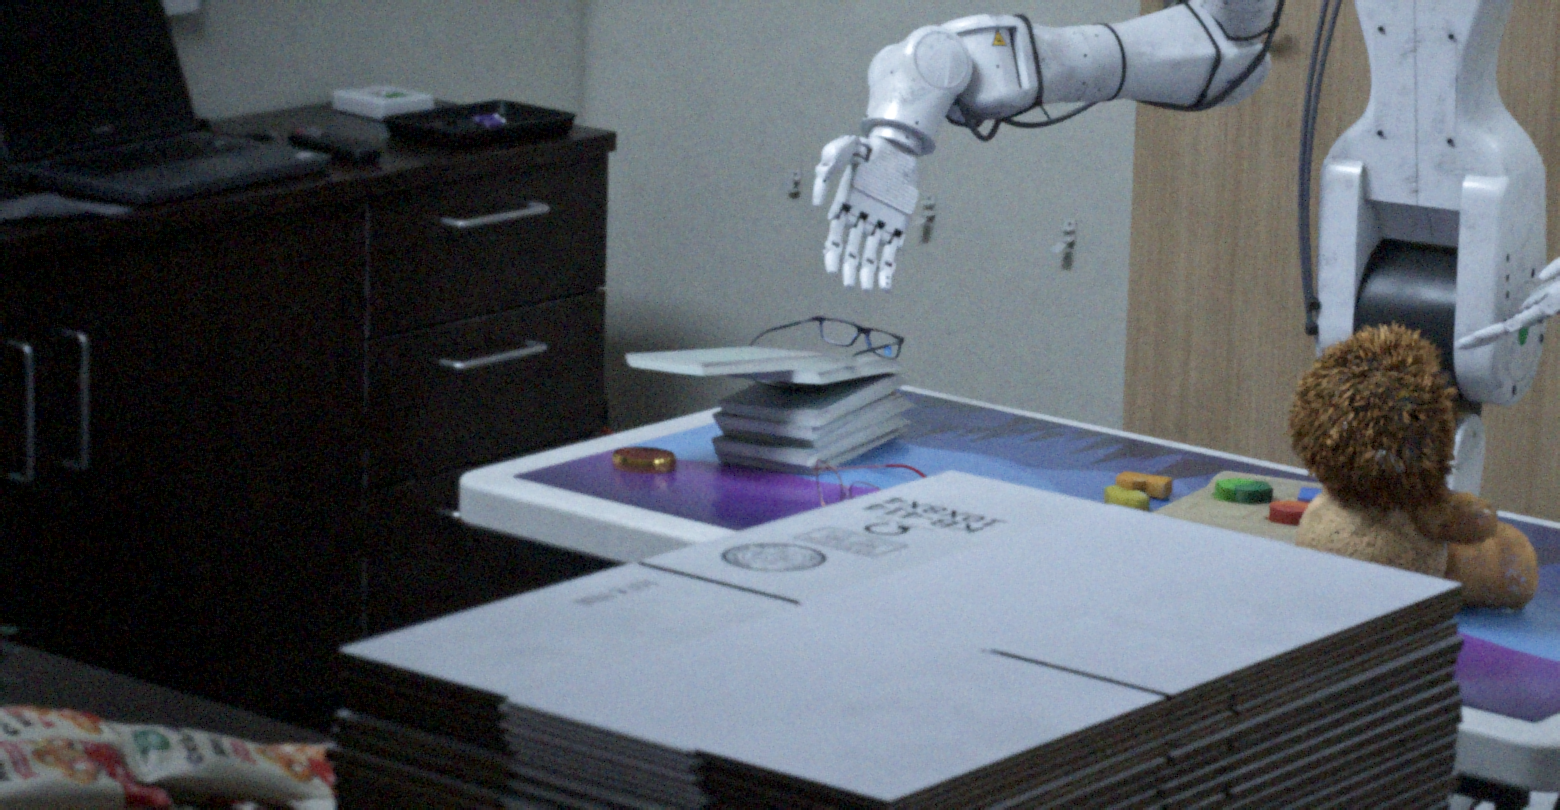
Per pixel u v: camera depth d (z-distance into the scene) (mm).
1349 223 4503
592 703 1976
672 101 6491
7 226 5238
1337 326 4530
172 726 2912
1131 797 2010
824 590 2166
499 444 5924
